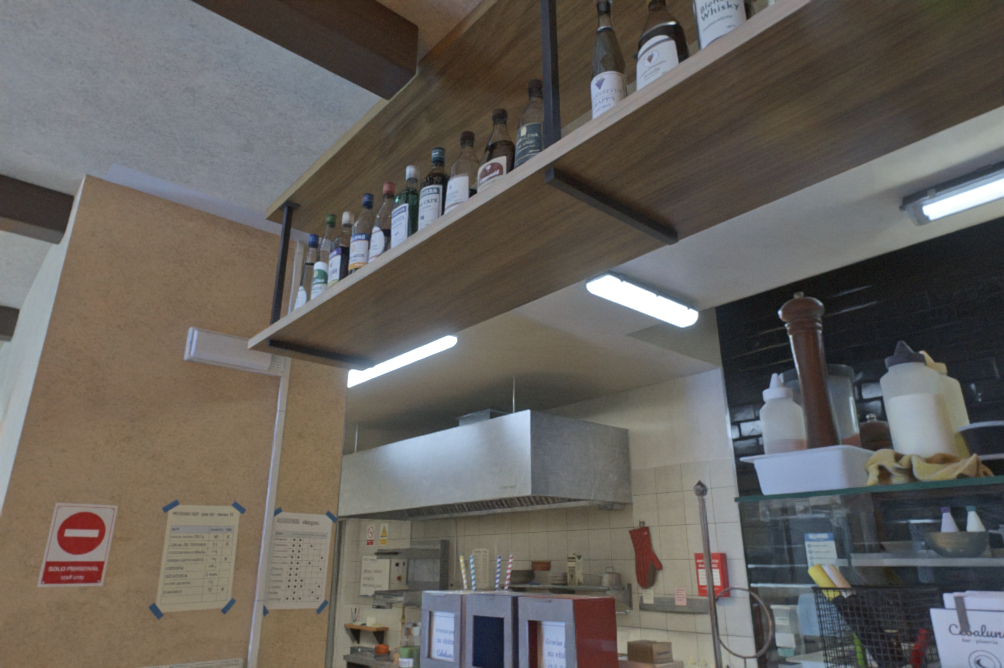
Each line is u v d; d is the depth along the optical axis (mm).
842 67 890
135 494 1892
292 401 2283
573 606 853
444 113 1693
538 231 1329
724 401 4012
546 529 4902
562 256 1438
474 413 5256
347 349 2059
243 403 2168
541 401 4922
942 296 3240
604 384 4457
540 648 910
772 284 2857
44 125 1805
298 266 2418
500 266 1485
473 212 1256
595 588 4125
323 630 2148
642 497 4317
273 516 2135
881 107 969
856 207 2238
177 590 1899
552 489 3891
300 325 1849
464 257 1441
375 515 5867
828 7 794
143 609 1832
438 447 4561
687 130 1019
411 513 6023
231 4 1243
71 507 1782
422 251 1412
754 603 3609
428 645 1077
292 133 1842
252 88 1667
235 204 2205
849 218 2309
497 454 4069
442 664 1019
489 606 968
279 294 2018
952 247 3255
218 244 2253
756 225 2355
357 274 1566
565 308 3119
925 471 844
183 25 1471
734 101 955
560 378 4307
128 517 1866
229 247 2276
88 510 1806
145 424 1957
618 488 4290
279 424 2214
